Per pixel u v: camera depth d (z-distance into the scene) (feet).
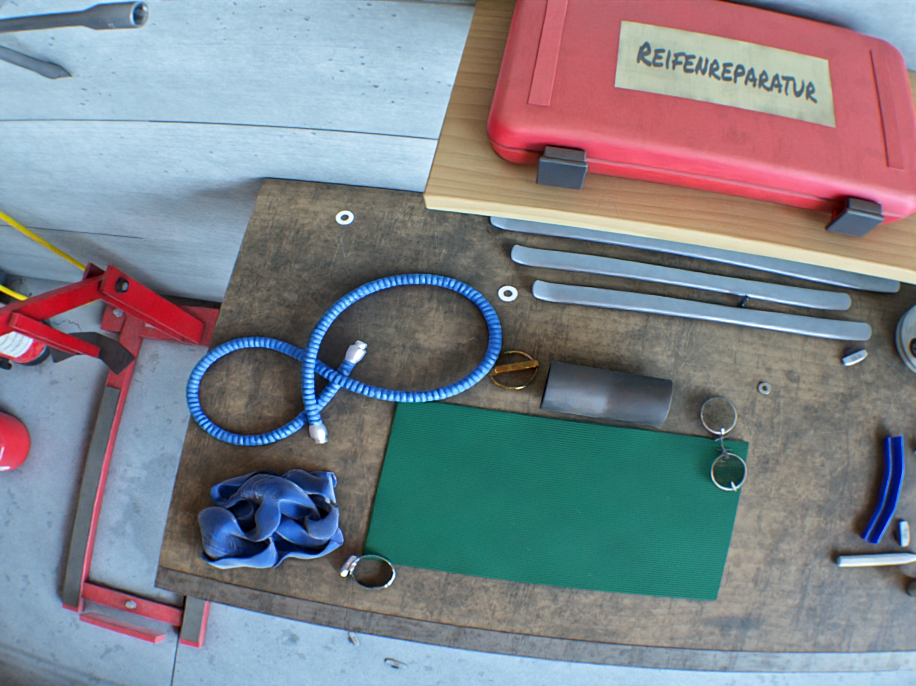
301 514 2.567
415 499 2.608
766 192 1.320
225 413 2.733
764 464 2.575
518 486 2.602
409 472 2.635
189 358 5.700
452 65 1.953
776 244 1.367
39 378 5.725
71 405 5.646
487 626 2.474
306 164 2.816
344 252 2.880
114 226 4.035
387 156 2.645
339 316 2.812
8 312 3.252
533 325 2.764
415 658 4.994
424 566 2.540
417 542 2.565
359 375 2.747
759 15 1.336
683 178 1.337
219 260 4.491
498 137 1.324
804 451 2.578
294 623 5.105
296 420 2.669
